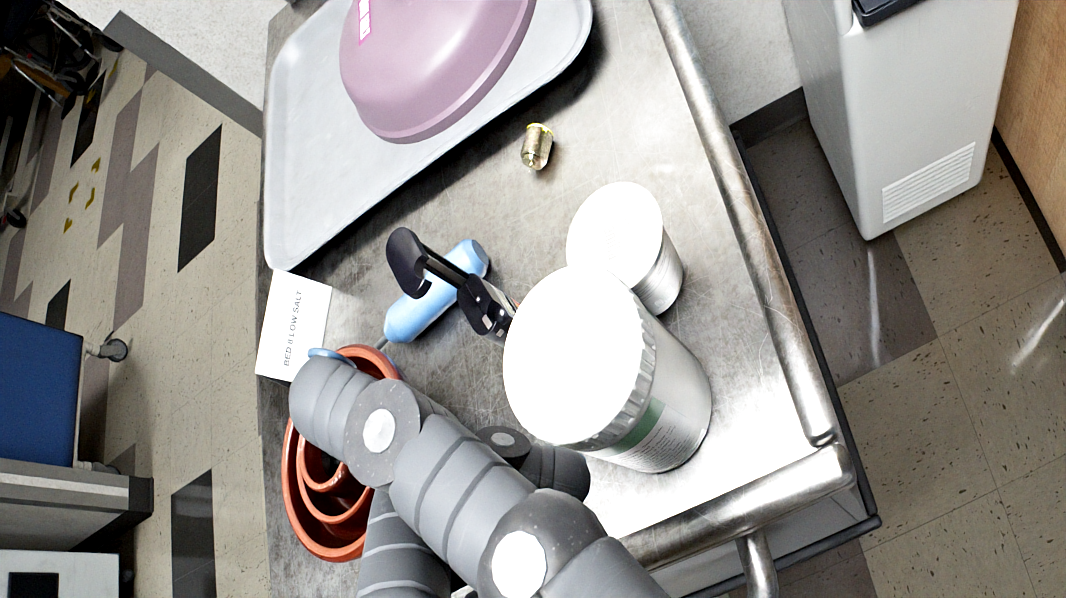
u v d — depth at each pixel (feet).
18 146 13.003
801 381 1.198
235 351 6.983
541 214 1.644
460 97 1.787
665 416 1.110
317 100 2.183
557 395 1.000
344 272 1.893
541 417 1.002
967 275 4.188
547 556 0.400
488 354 1.600
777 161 4.925
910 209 4.176
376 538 0.474
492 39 1.748
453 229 1.751
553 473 0.675
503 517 0.423
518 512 0.421
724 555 2.079
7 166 13.029
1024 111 3.765
